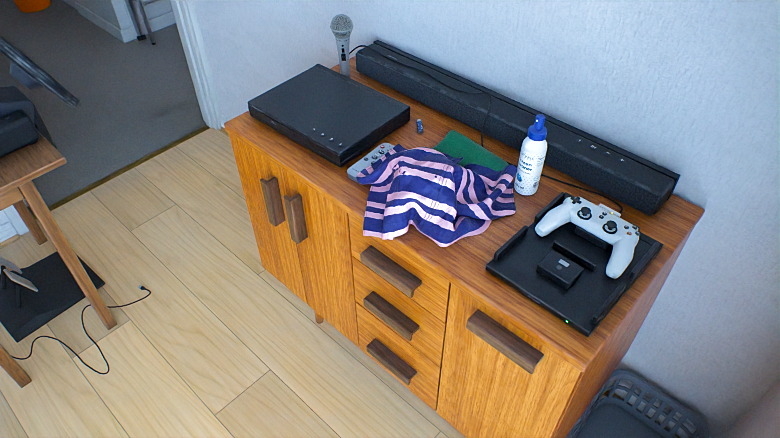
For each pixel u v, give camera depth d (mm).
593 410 1463
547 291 887
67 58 2911
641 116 1052
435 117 1260
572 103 1144
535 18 1100
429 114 1268
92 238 1971
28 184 1294
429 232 976
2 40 1219
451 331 1037
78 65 2856
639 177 1017
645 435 1437
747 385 1204
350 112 1203
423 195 964
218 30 2025
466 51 1268
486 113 1176
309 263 1343
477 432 1188
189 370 1594
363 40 1496
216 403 1521
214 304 1761
